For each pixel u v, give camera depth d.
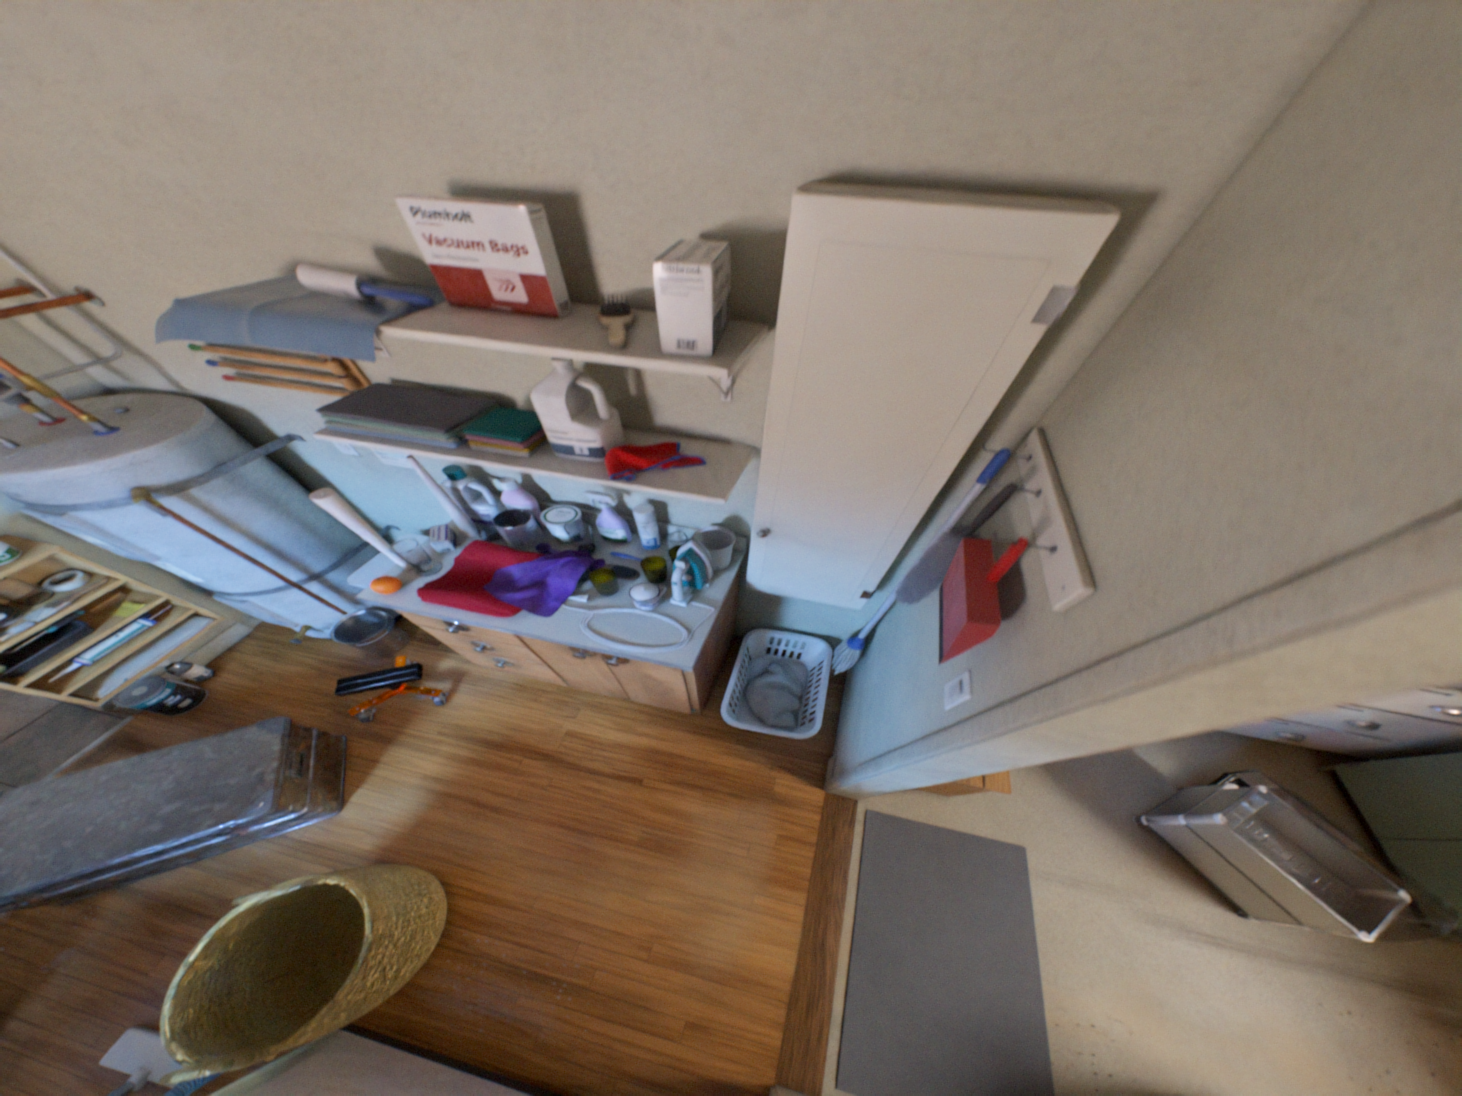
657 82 0.613
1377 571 0.292
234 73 0.708
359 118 0.723
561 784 1.761
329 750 1.739
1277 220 0.477
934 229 0.584
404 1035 1.274
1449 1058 1.317
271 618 1.905
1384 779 1.687
